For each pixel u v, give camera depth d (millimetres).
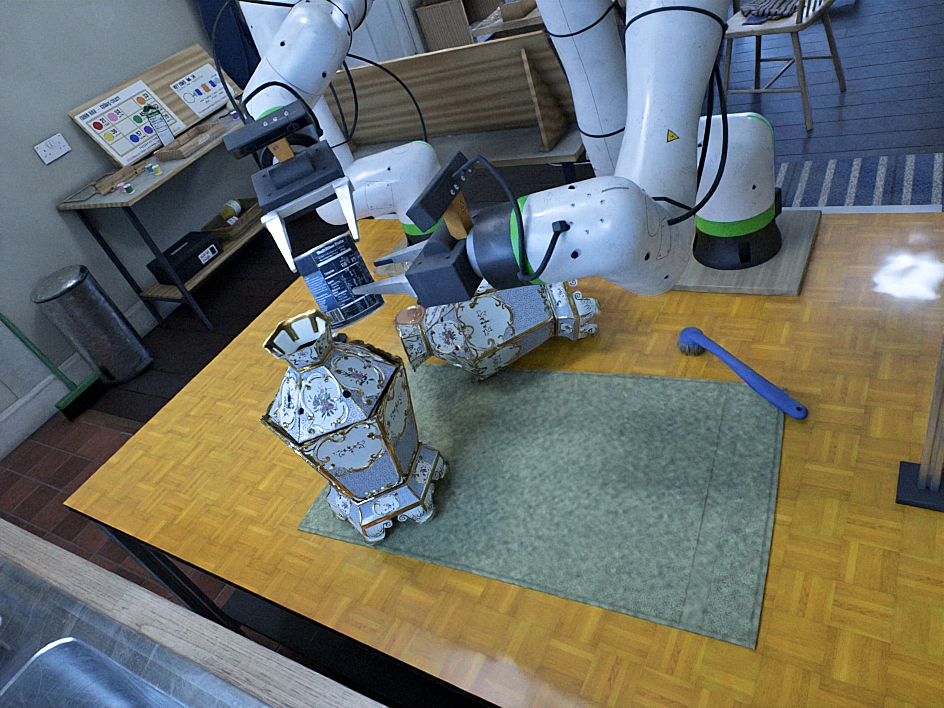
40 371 3108
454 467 1053
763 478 867
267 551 1046
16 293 2999
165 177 2905
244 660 705
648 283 774
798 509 823
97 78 3211
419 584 912
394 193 1473
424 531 974
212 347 3185
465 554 921
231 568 1042
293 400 861
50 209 3087
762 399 966
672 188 771
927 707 630
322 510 1072
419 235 1545
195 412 1416
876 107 2964
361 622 894
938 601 696
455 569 912
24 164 2979
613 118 1092
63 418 3110
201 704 678
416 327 1160
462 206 769
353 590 938
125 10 3294
